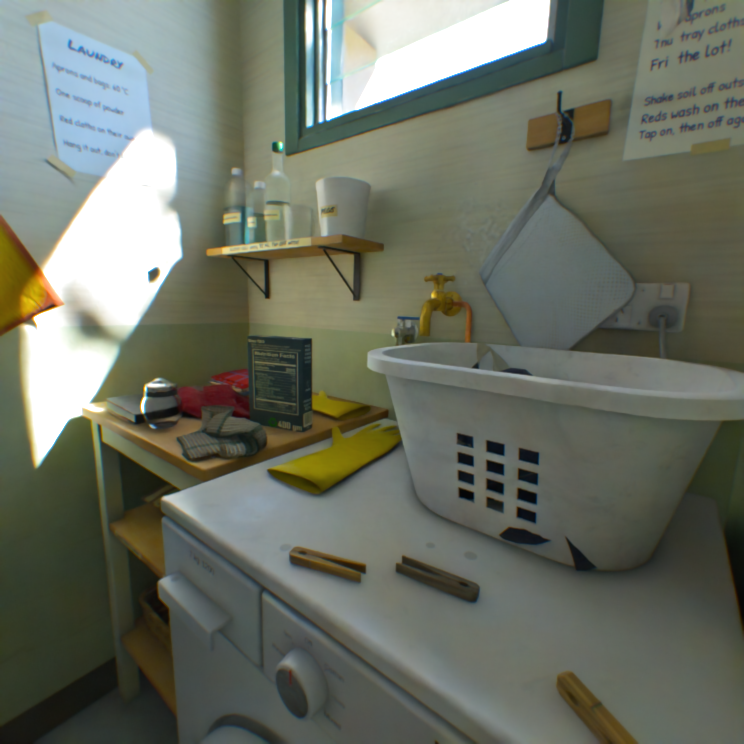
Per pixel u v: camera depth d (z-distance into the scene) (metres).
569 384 0.324
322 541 0.430
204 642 0.417
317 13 1.024
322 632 0.340
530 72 0.694
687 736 0.242
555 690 0.269
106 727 1.011
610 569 0.389
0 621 0.893
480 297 0.811
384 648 0.298
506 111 0.736
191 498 0.514
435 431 0.446
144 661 0.963
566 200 0.693
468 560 0.404
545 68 0.679
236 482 0.563
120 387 1.027
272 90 1.110
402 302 0.929
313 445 0.718
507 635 0.313
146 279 1.045
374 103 0.896
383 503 0.516
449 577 0.364
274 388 0.798
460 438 0.463
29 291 0.851
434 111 0.823
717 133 0.561
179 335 1.132
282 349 0.776
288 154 1.086
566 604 0.348
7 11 0.781
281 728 0.399
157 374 1.097
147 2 0.967
